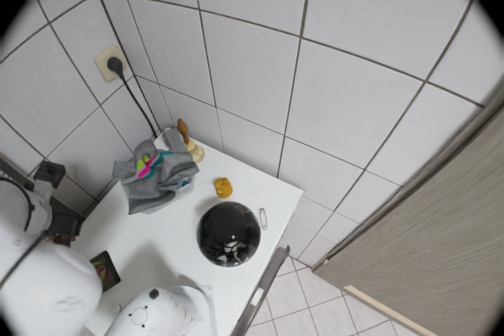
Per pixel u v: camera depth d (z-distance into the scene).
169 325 0.334
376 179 0.563
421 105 0.371
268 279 0.774
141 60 0.654
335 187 0.671
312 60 0.411
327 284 1.373
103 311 0.562
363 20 0.320
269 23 0.395
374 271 0.901
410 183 0.502
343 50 0.371
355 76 0.394
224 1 0.400
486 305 0.627
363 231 0.750
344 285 1.240
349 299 1.330
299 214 0.926
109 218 0.683
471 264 0.544
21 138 0.506
